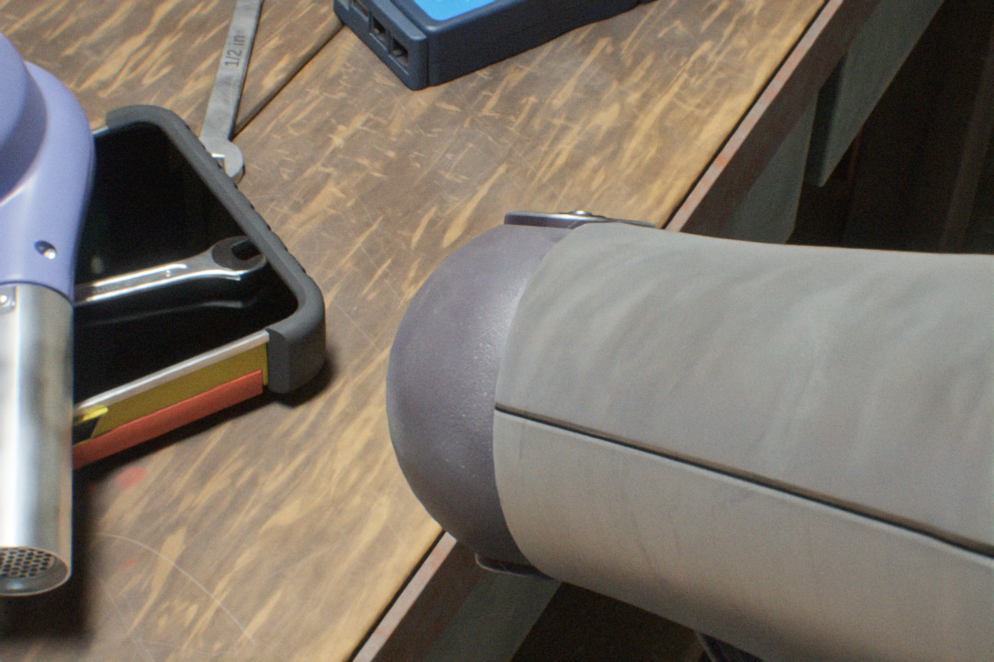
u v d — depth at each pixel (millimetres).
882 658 275
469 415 436
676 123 911
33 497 677
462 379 437
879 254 331
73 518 751
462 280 447
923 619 259
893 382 276
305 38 941
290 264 787
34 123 733
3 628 717
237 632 720
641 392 347
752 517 305
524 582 947
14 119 720
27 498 675
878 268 317
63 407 703
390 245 852
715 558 321
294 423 786
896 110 1790
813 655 303
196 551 743
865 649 280
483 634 919
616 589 385
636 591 372
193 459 772
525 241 448
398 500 763
